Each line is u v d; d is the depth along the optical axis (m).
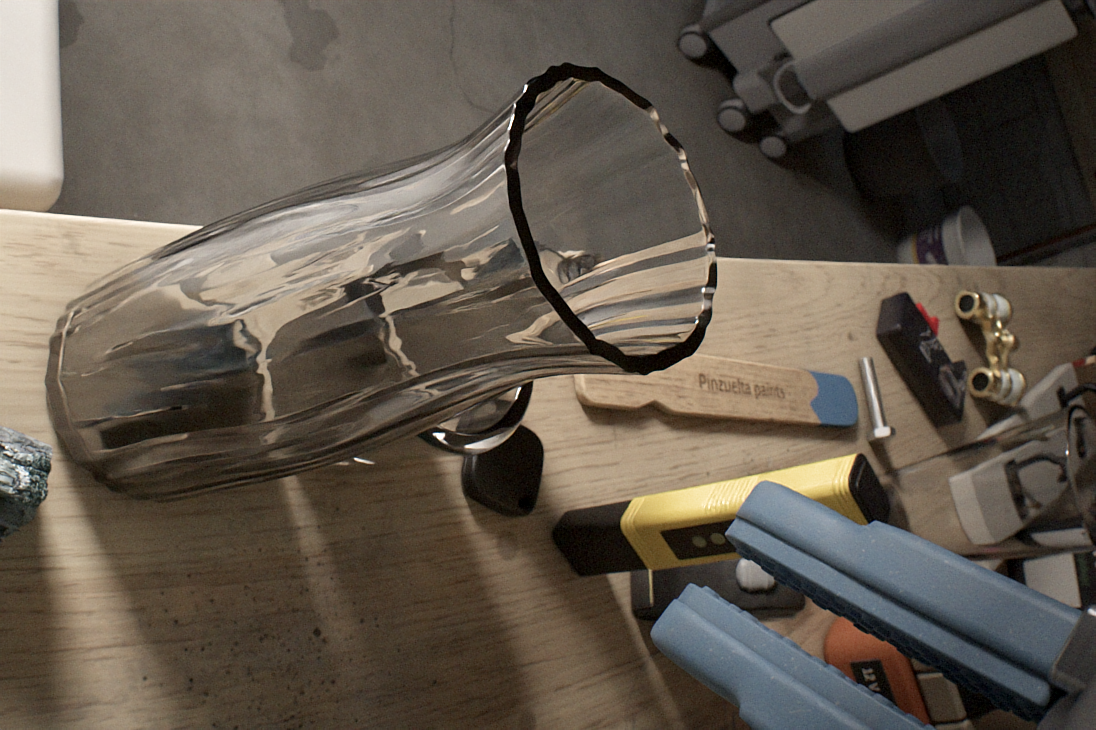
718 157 2.466
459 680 0.394
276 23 1.716
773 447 0.593
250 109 1.616
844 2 2.164
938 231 2.872
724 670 0.131
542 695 0.417
